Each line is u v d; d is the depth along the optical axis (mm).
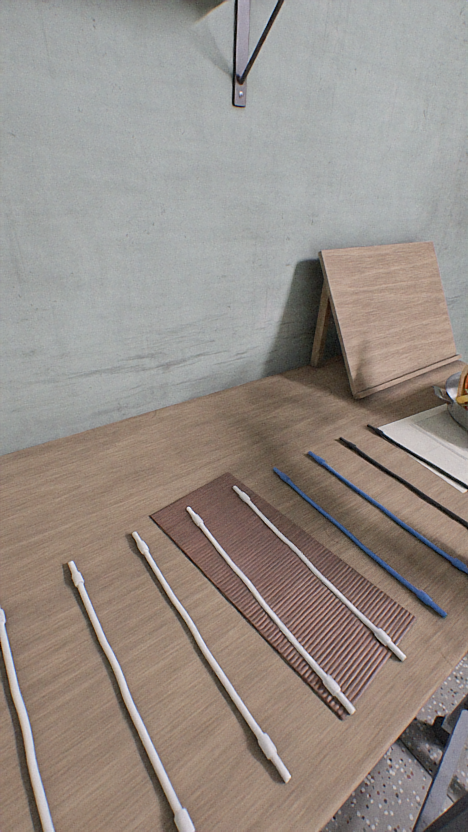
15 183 537
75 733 363
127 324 729
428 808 754
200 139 654
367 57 769
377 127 864
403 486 678
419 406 915
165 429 773
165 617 459
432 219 1140
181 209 690
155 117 600
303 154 785
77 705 381
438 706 1081
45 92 512
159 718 376
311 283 965
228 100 652
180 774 343
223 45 609
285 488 655
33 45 485
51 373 686
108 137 576
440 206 1134
